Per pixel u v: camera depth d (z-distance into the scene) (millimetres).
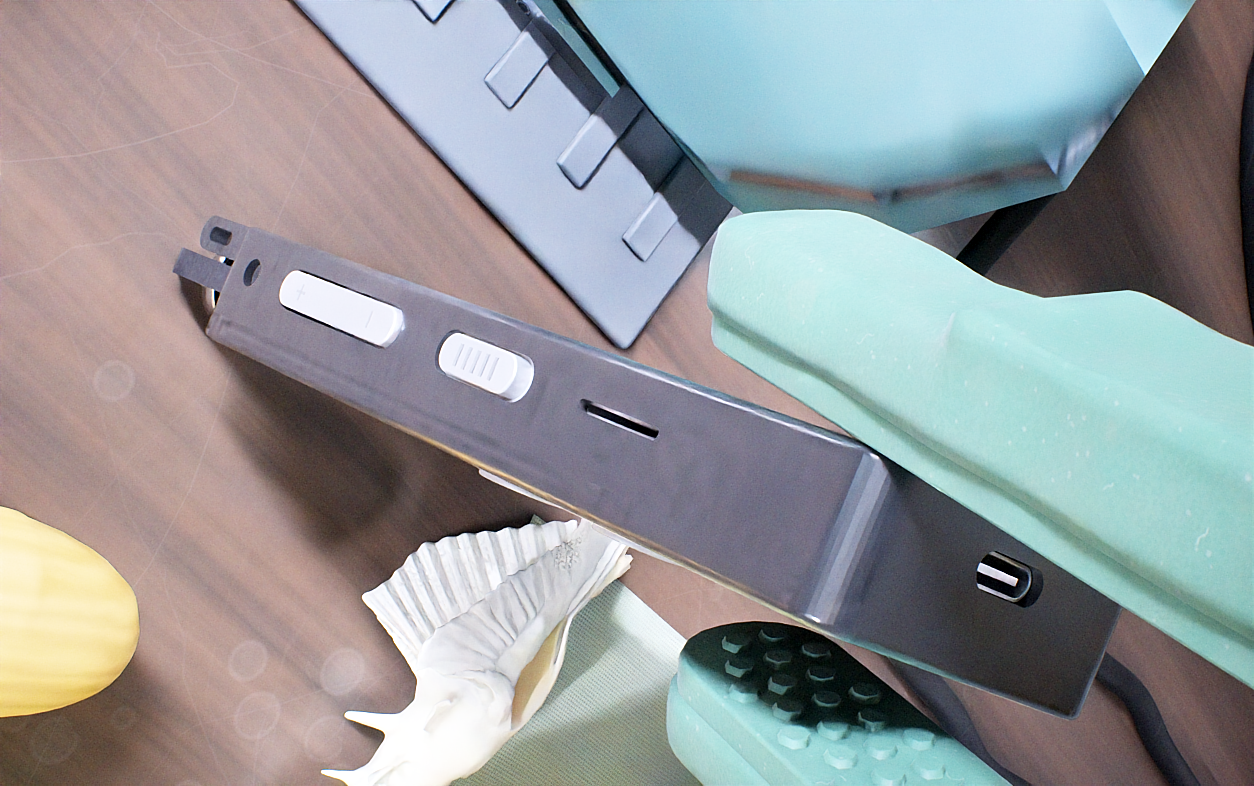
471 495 280
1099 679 387
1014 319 127
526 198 270
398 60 252
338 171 254
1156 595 114
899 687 354
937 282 145
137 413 244
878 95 233
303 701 270
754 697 165
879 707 166
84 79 229
